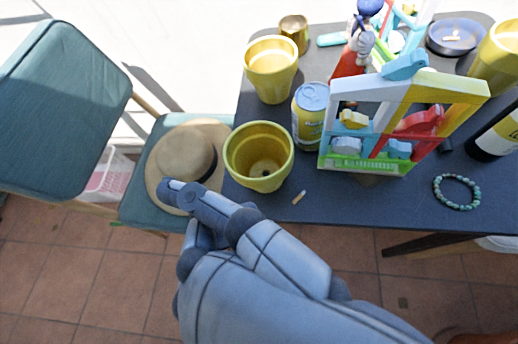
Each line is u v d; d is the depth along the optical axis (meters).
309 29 0.557
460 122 0.233
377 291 0.906
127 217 0.693
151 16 0.607
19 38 0.707
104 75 0.627
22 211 1.329
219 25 0.612
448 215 0.330
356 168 0.369
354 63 0.333
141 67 0.769
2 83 0.446
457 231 0.322
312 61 0.508
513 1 0.503
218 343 0.079
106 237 1.179
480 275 0.880
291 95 0.473
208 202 0.111
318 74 0.488
